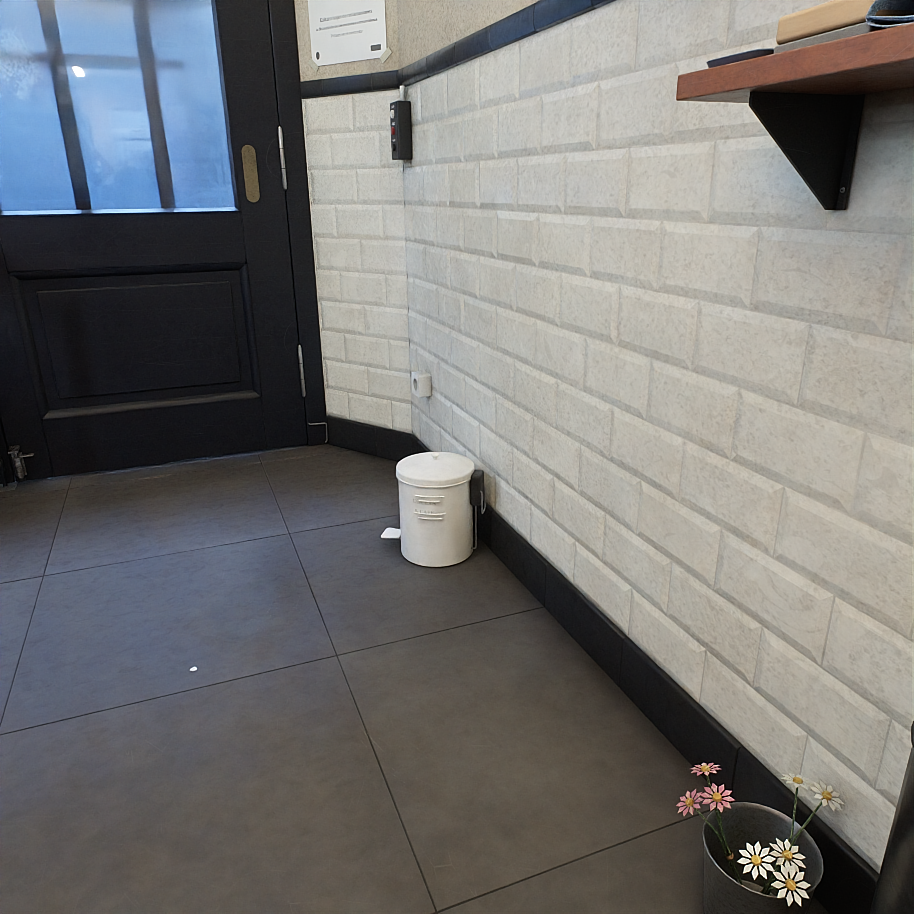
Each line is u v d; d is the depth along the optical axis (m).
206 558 1.870
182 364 2.427
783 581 0.950
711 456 1.051
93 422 2.376
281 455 2.587
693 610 1.139
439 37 1.764
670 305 1.087
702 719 1.143
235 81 2.213
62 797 1.141
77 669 1.444
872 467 0.802
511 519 1.759
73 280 2.239
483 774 1.174
